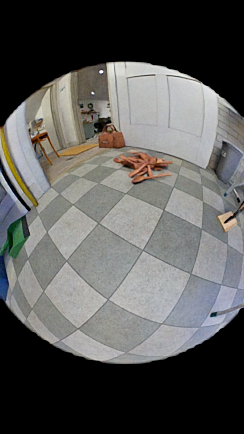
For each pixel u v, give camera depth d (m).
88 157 0.680
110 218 0.287
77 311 0.119
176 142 0.518
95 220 0.286
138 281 0.177
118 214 0.295
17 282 0.105
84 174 0.480
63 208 0.327
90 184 0.408
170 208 0.298
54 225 0.280
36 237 0.247
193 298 0.121
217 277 0.133
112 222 0.278
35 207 0.353
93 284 0.173
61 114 0.818
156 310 0.124
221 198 0.322
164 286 0.161
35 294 0.113
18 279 0.118
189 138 0.426
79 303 0.136
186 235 0.235
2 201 0.166
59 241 0.242
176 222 0.264
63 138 1.270
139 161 0.442
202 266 0.170
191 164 0.551
